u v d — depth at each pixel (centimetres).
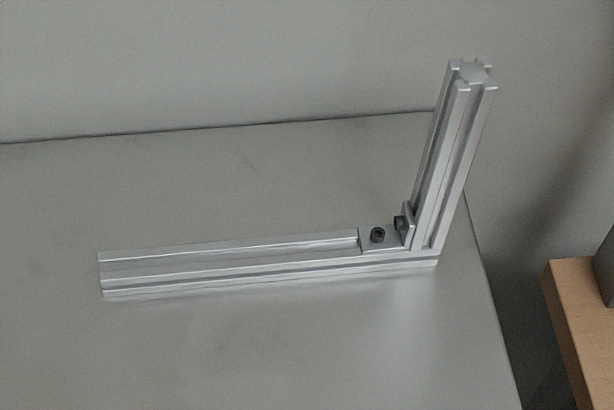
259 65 62.6
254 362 58.1
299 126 67.1
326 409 56.8
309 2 58.5
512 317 99.8
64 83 61.5
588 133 74.0
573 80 68.3
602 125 73.4
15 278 60.0
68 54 59.4
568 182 79.5
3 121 63.7
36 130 64.9
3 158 64.5
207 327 59.1
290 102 66.1
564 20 63.0
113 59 60.3
